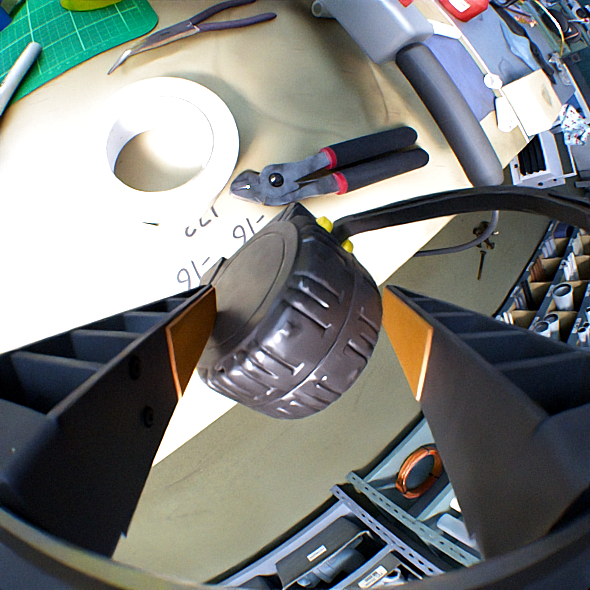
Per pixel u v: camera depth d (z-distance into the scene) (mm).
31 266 205
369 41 217
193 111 213
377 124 330
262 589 894
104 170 185
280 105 287
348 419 1287
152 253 246
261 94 280
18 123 190
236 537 1093
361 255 316
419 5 388
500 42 500
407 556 751
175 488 1018
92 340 61
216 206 265
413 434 1280
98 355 62
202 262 261
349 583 757
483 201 77
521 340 60
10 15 150
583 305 1141
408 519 895
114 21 215
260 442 1147
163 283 249
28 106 193
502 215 1730
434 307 89
